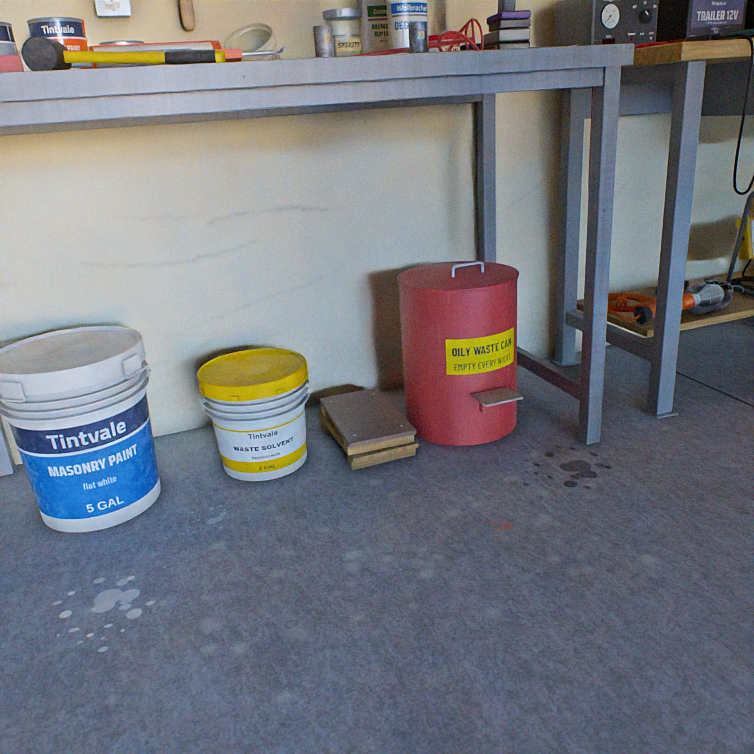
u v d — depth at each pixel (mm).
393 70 1230
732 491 1473
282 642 1141
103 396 1406
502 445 1736
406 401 1840
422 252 2019
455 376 1684
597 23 1720
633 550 1307
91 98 1108
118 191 1688
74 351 1468
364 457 1644
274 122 1761
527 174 2054
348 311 1998
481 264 1684
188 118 1644
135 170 1686
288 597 1245
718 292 1953
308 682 1057
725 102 1883
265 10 1671
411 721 978
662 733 933
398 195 1937
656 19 1772
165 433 1927
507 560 1304
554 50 1322
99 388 1396
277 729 980
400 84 1270
